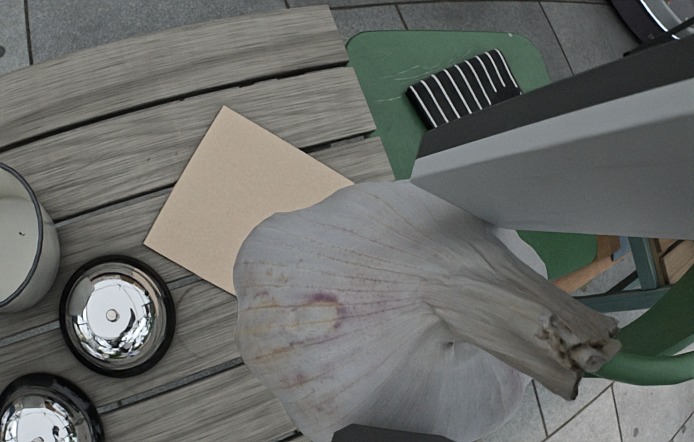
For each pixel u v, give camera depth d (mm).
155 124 356
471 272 66
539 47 1420
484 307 60
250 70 392
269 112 392
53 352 299
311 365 74
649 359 299
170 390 329
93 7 931
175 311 334
